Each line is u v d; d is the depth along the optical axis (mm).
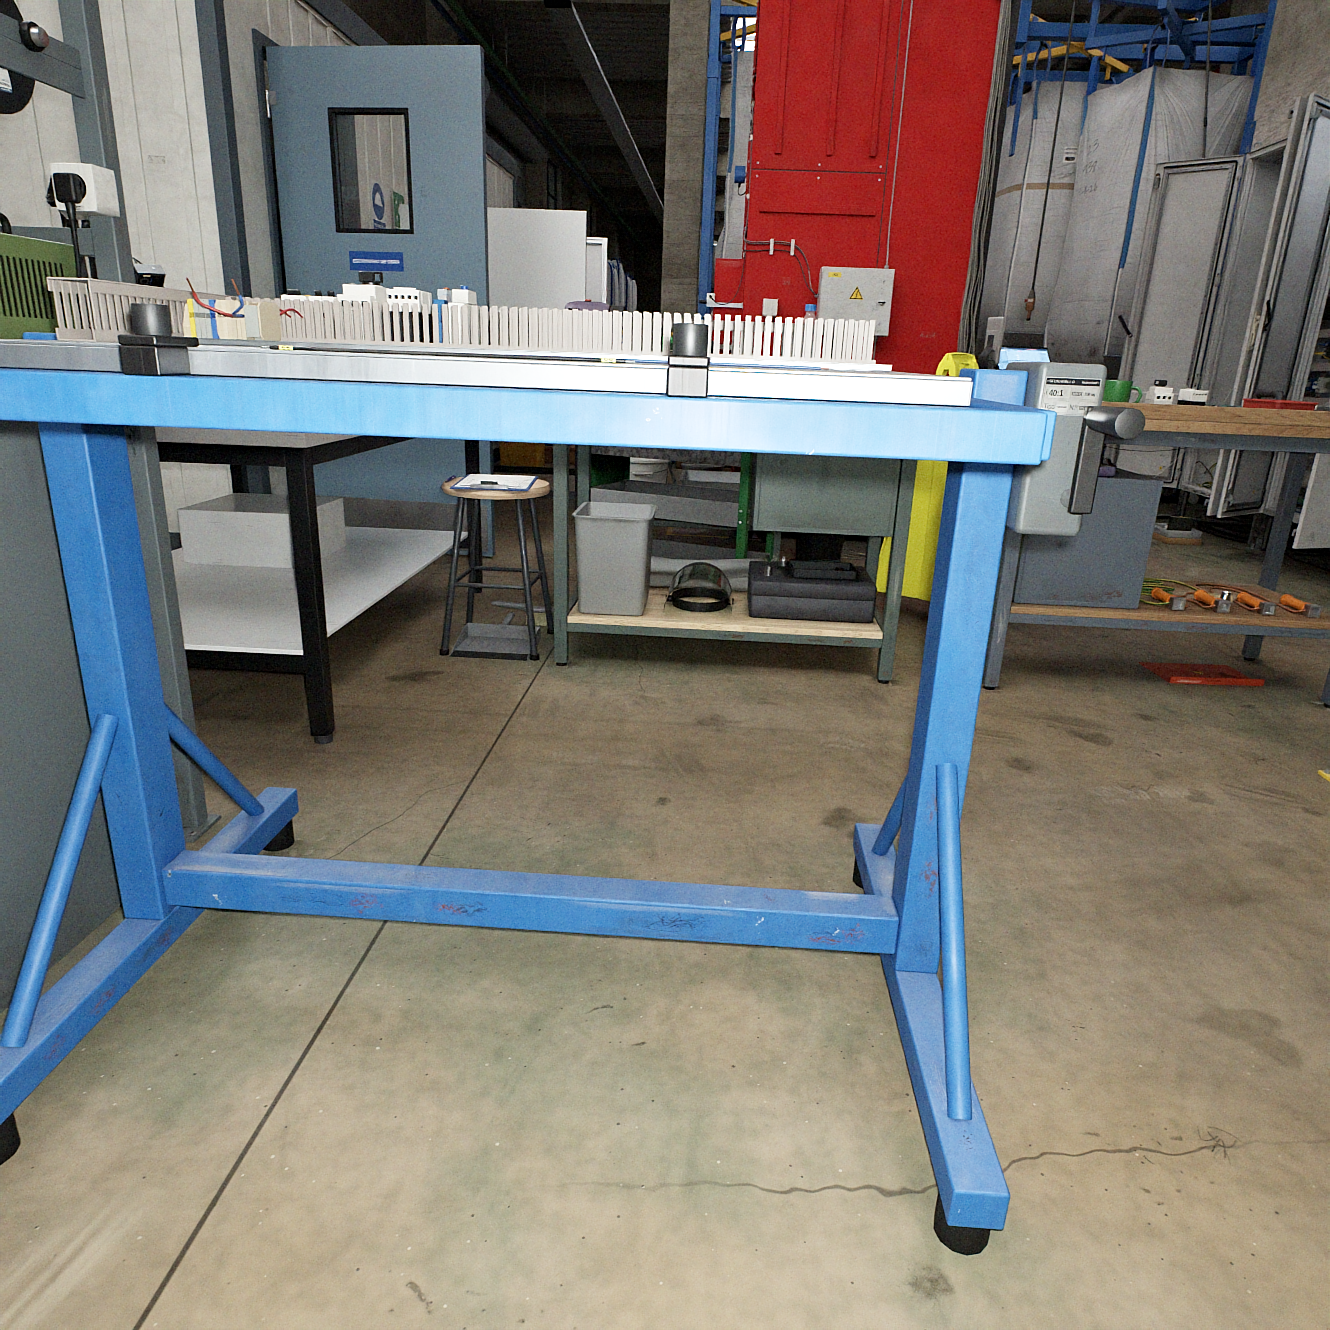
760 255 4433
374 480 4153
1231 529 5483
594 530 2685
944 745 1180
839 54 4138
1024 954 1506
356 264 3871
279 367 775
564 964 1437
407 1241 981
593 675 2731
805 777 2116
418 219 3779
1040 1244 1005
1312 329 4808
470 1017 1315
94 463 1138
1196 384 5886
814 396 758
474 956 1447
